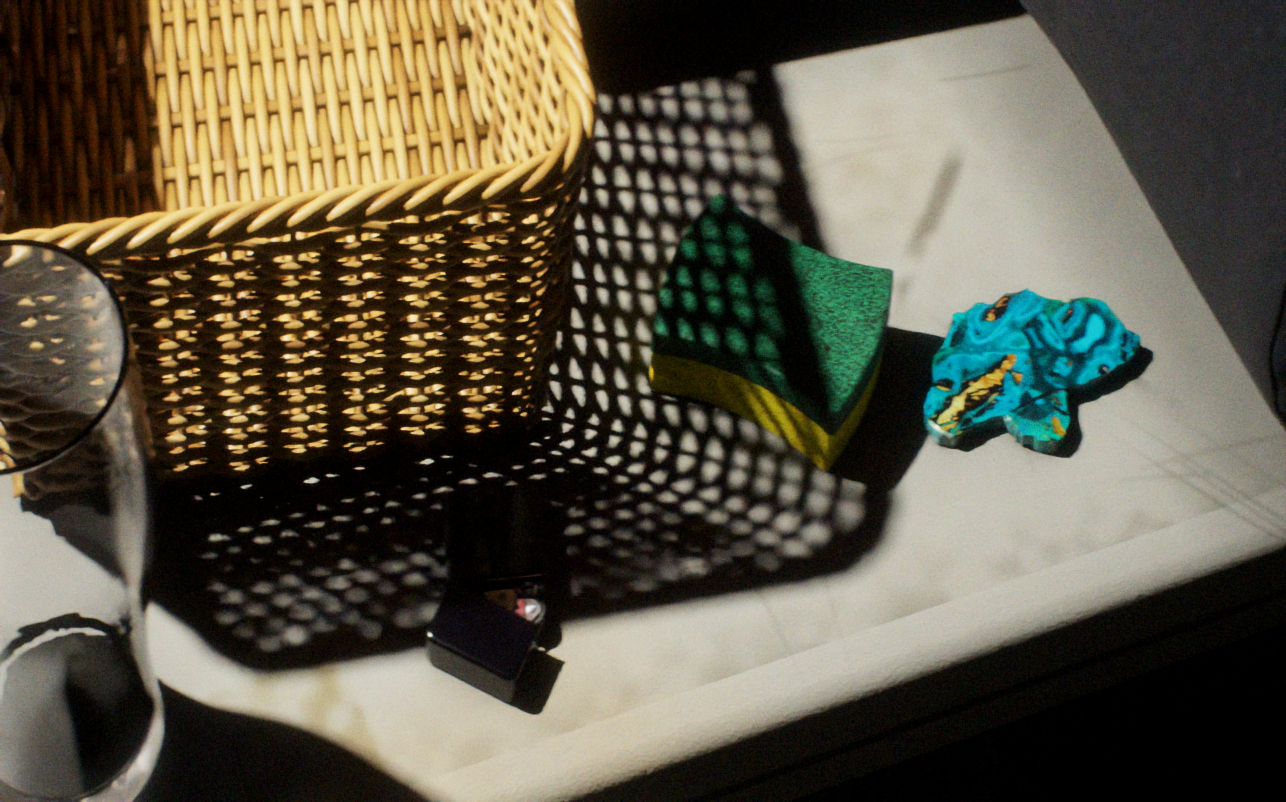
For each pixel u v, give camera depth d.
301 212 0.808
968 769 1.760
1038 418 0.941
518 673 0.855
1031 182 1.021
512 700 0.861
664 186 1.008
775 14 1.070
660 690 0.868
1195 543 0.919
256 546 0.894
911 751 0.910
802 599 0.894
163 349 0.841
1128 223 1.011
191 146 0.997
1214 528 0.924
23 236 0.793
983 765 1.609
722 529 0.910
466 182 0.819
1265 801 1.759
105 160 0.987
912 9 1.077
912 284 0.985
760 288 0.941
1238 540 0.922
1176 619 0.922
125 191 0.983
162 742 0.845
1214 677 1.648
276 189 0.986
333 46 1.031
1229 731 1.693
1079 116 1.045
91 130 0.995
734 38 1.060
